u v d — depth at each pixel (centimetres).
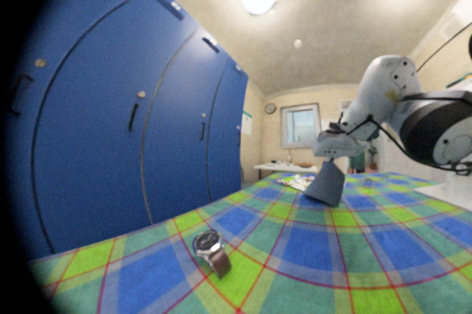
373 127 11.8
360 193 27.6
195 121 34.3
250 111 157.3
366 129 12.8
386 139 94.7
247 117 148.9
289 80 144.7
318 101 156.6
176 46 15.0
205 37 25.1
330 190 24.8
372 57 58.5
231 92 56.3
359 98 12.0
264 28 53.4
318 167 150.6
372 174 48.9
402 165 61.8
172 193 22.0
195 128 34.6
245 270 6.6
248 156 152.1
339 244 9.9
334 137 18.7
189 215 15.2
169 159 22.9
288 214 22.5
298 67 112.3
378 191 24.5
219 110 48.3
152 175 15.9
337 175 24.2
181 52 18.3
